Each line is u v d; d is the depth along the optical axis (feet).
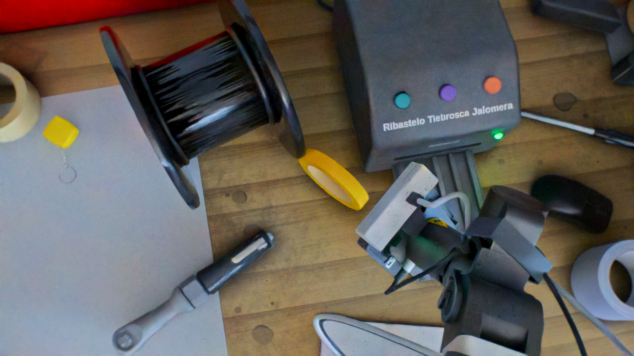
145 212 2.696
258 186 2.748
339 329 2.587
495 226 1.657
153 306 2.603
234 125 2.298
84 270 2.627
